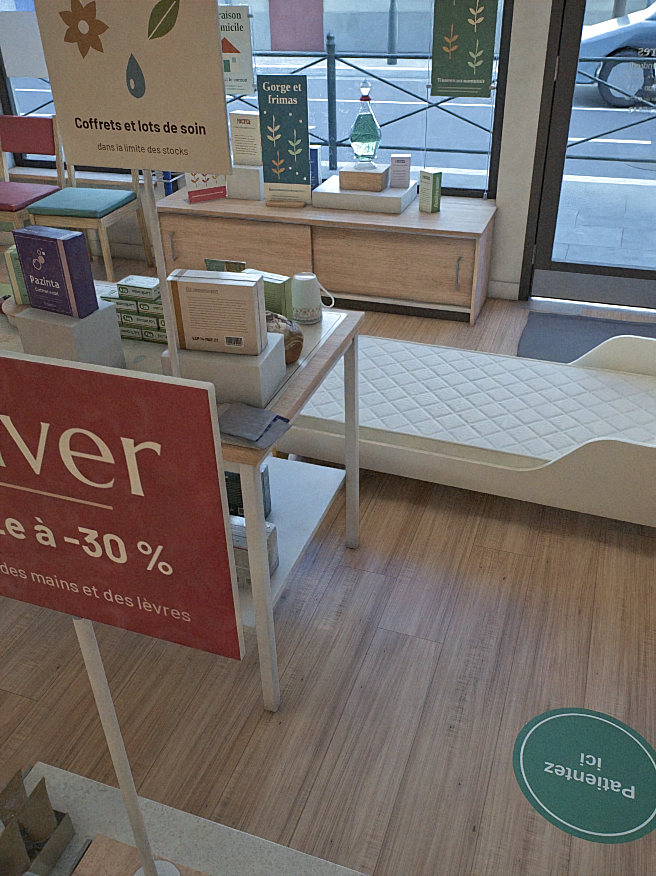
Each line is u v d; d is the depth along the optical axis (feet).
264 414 5.150
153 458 1.679
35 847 3.503
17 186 14.569
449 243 11.899
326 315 6.592
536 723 6.105
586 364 9.397
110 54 3.743
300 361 5.877
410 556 7.804
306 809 5.551
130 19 3.621
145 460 1.690
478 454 7.908
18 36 14.445
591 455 7.362
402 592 7.376
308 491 7.245
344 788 5.681
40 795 3.449
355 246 12.451
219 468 1.638
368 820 5.469
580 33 10.966
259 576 5.466
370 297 12.775
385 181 12.674
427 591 7.378
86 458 1.752
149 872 2.768
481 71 11.925
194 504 1.709
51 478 1.830
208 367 5.225
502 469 7.813
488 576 7.530
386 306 12.871
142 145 3.935
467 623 7.020
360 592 7.390
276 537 6.233
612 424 8.177
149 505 1.762
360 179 12.550
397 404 8.640
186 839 3.629
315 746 5.985
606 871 5.129
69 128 4.028
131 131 3.916
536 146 11.902
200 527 1.741
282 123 12.333
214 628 1.914
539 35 11.138
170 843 3.615
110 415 1.656
